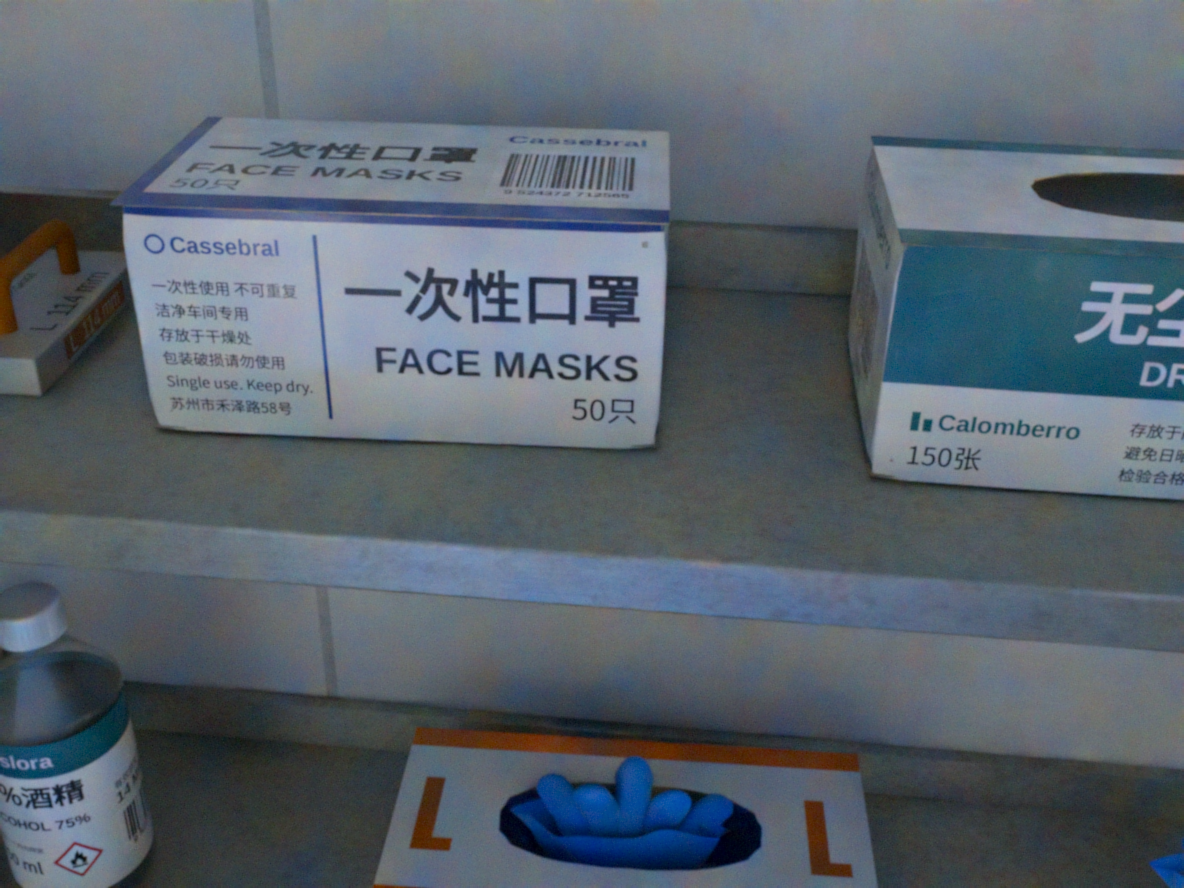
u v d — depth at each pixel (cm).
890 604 41.8
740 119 58.7
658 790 71.3
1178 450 44.5
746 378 53.3
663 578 42.2
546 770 67.5
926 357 43.9
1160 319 42.3
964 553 42.5
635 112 59.1
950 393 44.4
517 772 67.3
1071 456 45.0
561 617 73.5
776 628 72.3
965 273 42.3
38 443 47.7
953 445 45.3
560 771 67.4
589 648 74.4
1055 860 71.6
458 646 75.3
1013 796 74.8
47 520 43.7
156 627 77.0
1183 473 44.9
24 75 61.2
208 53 59.8
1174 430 44.2
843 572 41.5
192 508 44.1
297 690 78.2
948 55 56.4
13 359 50.1
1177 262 41.4
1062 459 45.1
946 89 57.1
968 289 42.5
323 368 46.8
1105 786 73.7
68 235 56.6
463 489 45.4
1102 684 71.9
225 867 70.2
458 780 66.7
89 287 56.2
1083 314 42.5
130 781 66.1
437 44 58.5
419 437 48.1
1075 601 41.0
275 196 44.7
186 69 60.2
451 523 43.5
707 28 56.9
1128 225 43.8
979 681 72.7
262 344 46.5
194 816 73.3
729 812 63.8
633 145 50.6
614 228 43.7
